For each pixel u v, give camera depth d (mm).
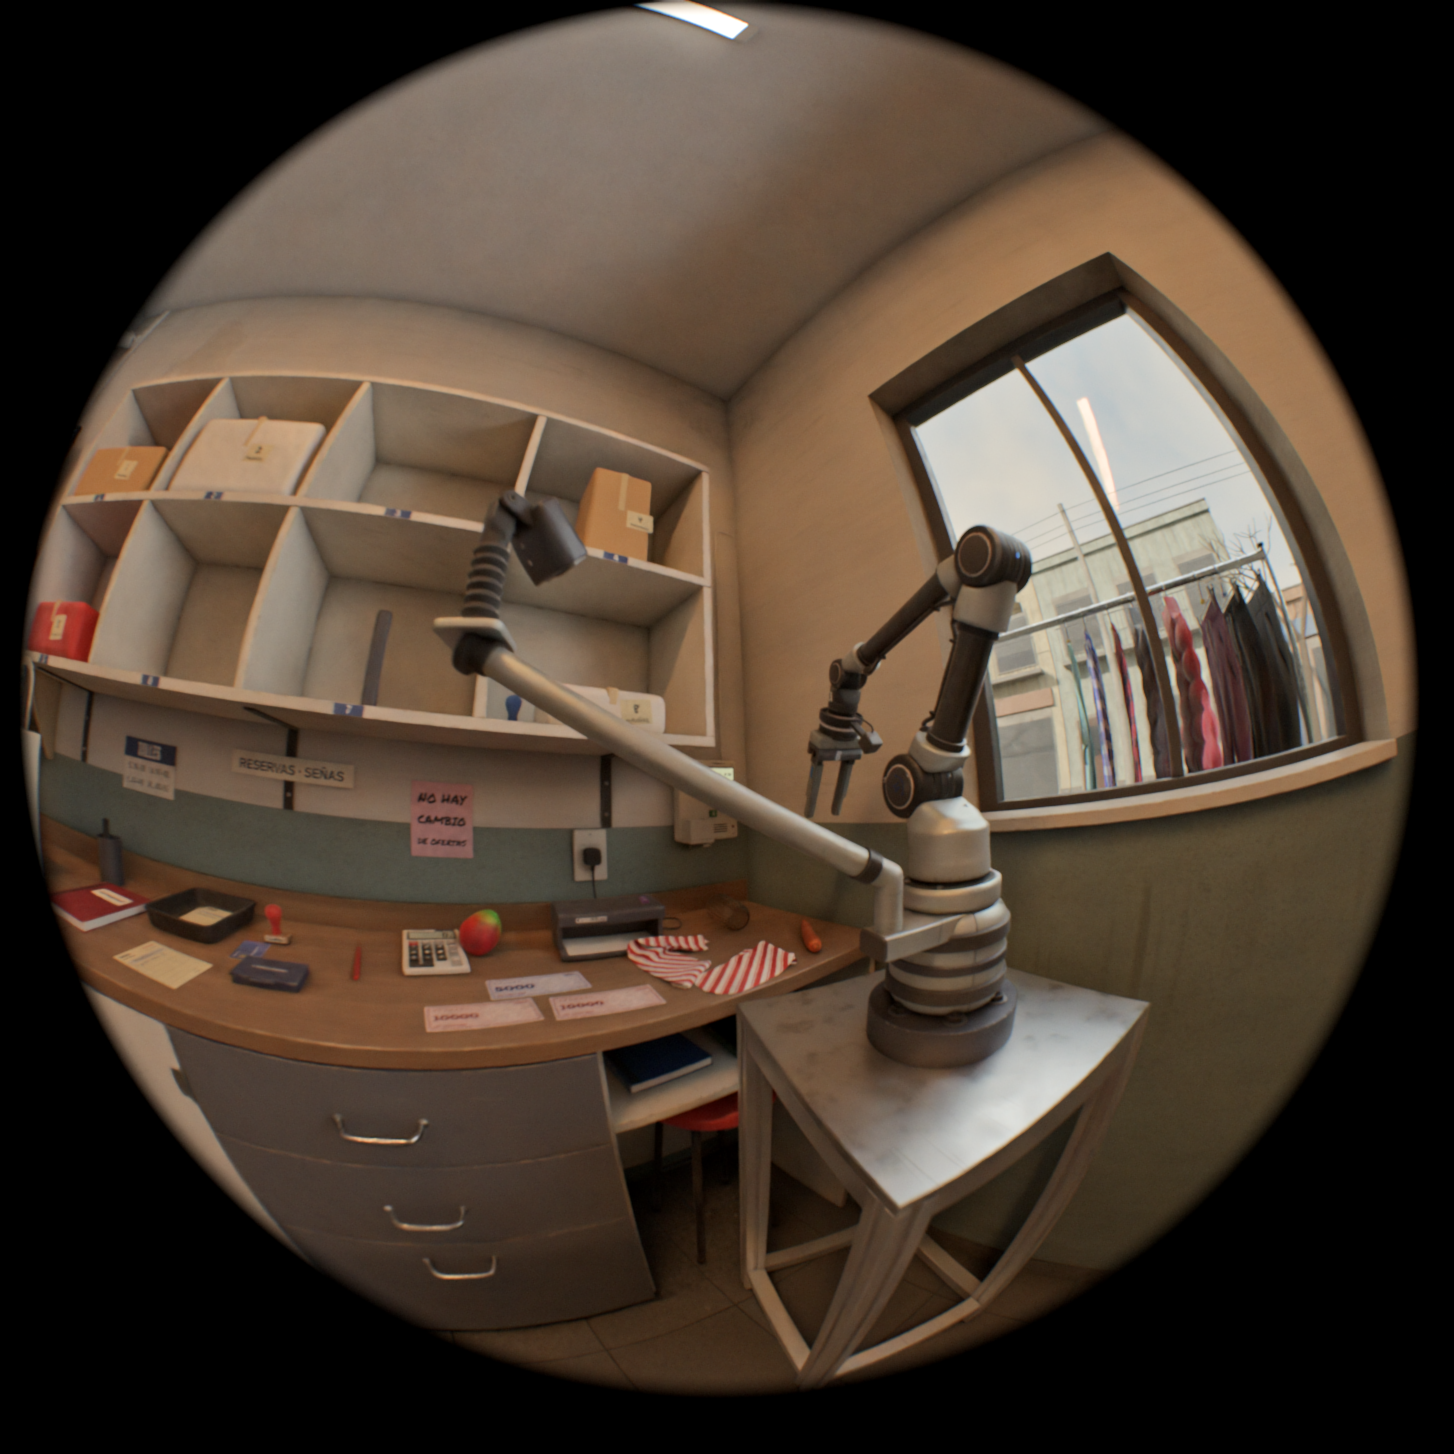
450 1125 233
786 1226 442
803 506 1037
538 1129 287
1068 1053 204
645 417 1195
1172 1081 160
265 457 344
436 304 779
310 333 507
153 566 231
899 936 298
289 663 477
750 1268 266
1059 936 426
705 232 727
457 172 324
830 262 816
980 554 318
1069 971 393
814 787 644
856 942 651
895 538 787
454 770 720
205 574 395
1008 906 512
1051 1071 192
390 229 412
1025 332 542
